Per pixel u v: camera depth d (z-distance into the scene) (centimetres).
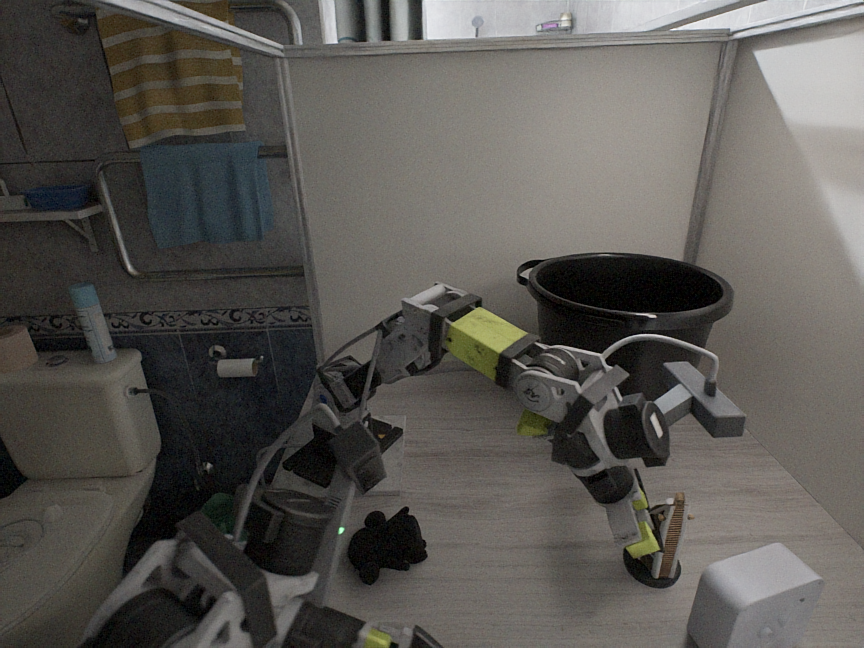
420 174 99.9
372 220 103.7
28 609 102.0
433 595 61.8
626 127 96.3
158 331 140.4
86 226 127.5
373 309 111.9
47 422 131.8
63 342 141.4
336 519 39.2
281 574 35.1
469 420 95.4
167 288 135.2
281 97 92.2
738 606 48.1
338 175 99.9
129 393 132.4
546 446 87.5
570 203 102.3
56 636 114.0
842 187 67.3
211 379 147.0
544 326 82.5
